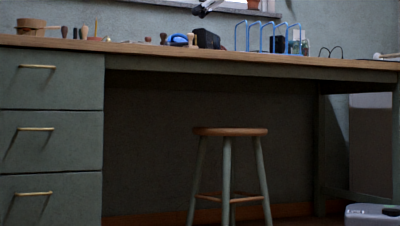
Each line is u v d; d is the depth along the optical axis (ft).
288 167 9.411
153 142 8.310
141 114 8.239
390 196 8.594
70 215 5.586
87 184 5.674
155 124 8.335
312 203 9.563
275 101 9.340
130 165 8.133
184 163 8.530
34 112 5.463
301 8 9.656
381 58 9.319
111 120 8.026
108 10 8.067
